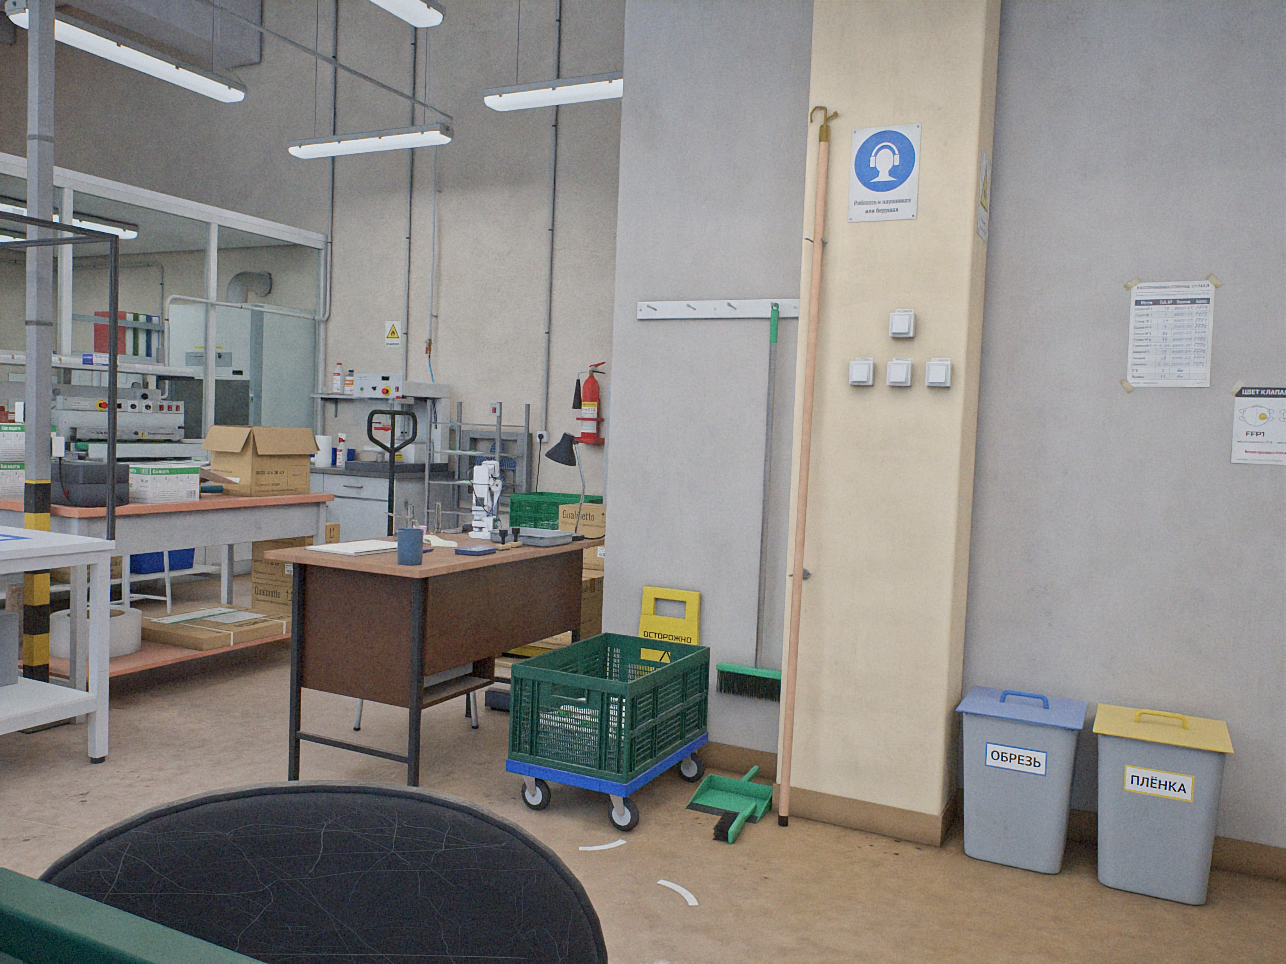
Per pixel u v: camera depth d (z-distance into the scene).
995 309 3.123
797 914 2.519
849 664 3.073
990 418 3.139
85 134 9.175
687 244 3.570
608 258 6.862
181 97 8.619
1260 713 2.844
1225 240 2.847
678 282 3.590
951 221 2.903
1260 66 2.798
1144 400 2.949
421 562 3.003
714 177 3.518
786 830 3.047
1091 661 3.033
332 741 3.151
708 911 2.516
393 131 6.474
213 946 0.193
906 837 3.007
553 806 3.163
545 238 7.075
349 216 7.847
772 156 3.423
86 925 0.199
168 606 5.512
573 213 6.971
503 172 7.212
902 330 2.931
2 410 5.615
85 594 3.778
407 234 7.565
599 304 6.903
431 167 7.488
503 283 7.240
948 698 2.977
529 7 7.076
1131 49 2.937
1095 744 3.035
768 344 3.449
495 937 0.733
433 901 0.731
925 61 2.922
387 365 7.726
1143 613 2.967
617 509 3.725
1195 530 2.902
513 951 0.734
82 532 3.753
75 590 3.752
